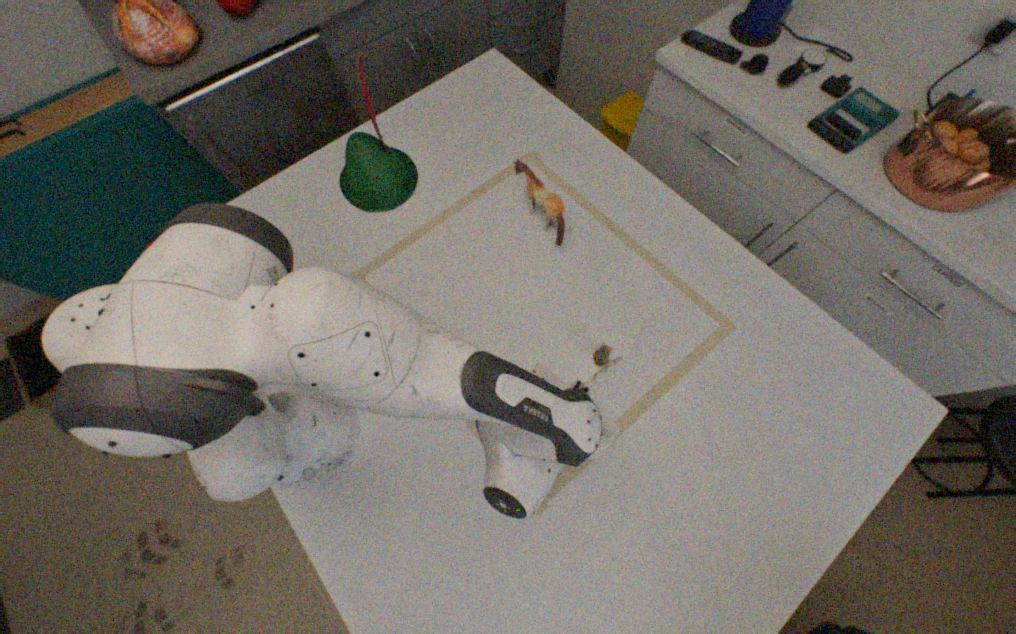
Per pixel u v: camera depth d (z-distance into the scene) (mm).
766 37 1131
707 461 832
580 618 735
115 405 234
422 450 853
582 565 766
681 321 951
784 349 920
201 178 1704
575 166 1136
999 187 821
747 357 914
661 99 1257
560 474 828
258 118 1329
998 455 1113
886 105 997
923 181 884
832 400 874
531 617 737
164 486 1543
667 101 1244
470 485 824
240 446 502
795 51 1130
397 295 993
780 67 1107
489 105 1234
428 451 852
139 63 1125
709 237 1038
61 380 242
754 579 752
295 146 1489
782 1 1037
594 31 1848
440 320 965
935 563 1394
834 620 1339
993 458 1122
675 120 1263
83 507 1521
